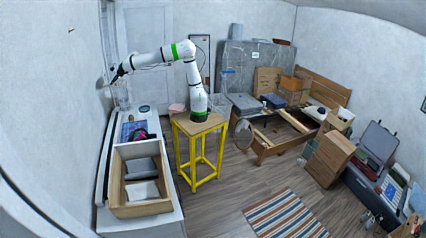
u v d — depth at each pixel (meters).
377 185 1.222
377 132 1.523
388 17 1.019
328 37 2.353
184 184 1.741
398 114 1.324
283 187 1.707
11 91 0.239
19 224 0.056
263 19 2.760
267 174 1.889
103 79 1.315
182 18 2.306
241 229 1.295
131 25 1.976
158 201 0.630
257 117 2.538
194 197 1.603
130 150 0.930
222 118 1.402
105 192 0.708
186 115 1.418
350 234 1.012
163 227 0.683
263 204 1.524
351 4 1.386
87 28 0.882
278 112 2.693
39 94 0.394
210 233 1.261
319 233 1.135
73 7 0.612
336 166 1.448
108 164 0.878
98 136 1.024
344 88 2.237
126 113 1.467
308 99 3.165
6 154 0.069
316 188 1.643
